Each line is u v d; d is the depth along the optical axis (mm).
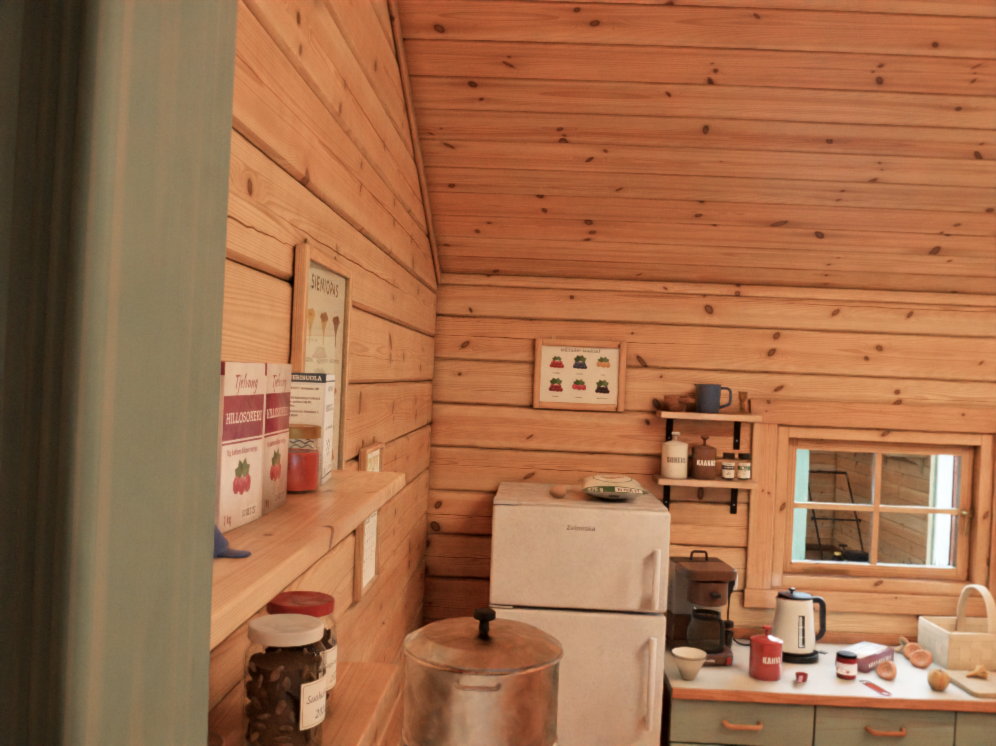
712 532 3383
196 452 163
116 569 133
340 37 1660
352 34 1760
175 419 153
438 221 3085
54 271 122
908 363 3356
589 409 3384
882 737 2785
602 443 3401
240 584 607
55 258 122
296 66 1401
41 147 122
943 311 3351
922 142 2546
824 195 2815
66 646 123
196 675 167
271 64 1252
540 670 1515
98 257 124
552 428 3409
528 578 2799
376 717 1140
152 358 143
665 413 3243
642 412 3402
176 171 149
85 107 123
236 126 1141
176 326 152
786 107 2445
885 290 3350
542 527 2798
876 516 3412
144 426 141
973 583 3352
